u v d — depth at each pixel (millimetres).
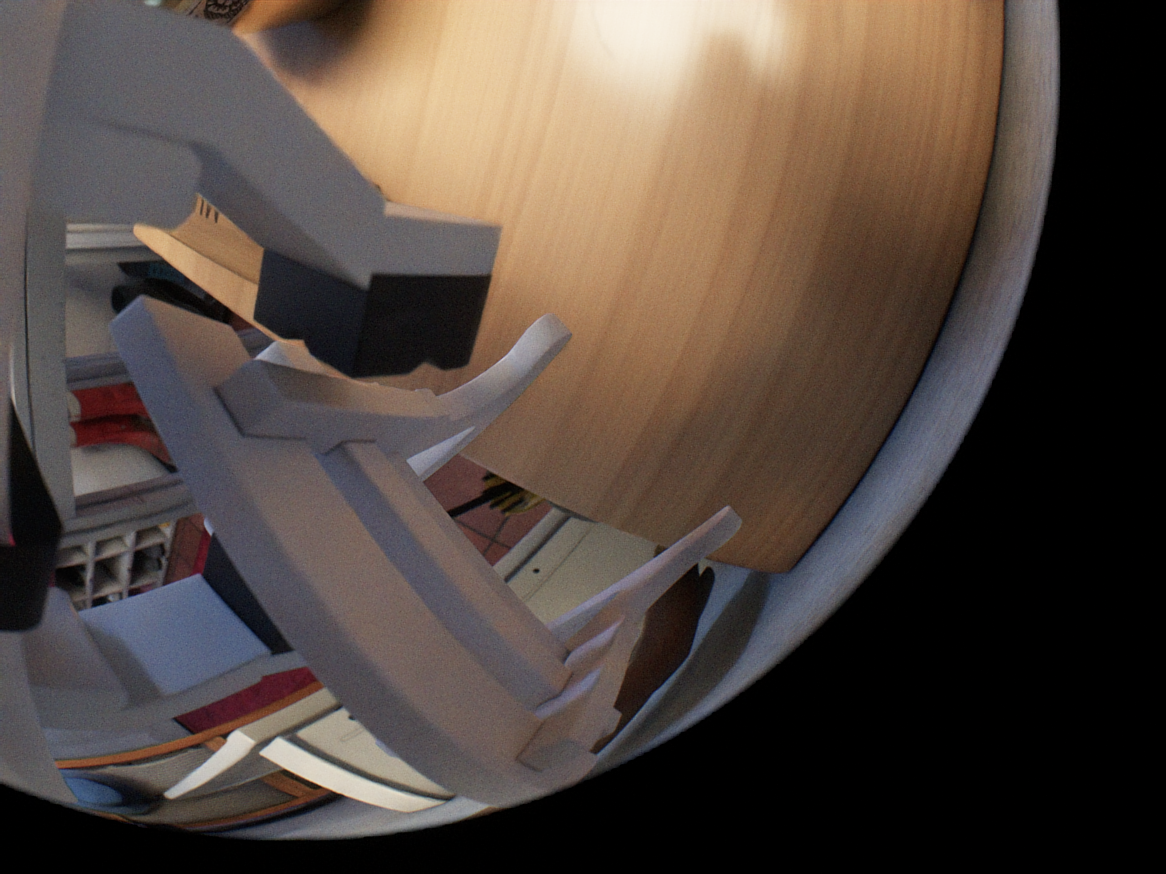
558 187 220
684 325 177
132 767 495
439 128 259
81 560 1329
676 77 193
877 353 113
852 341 124
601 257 204
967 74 100
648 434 175
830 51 150
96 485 1436
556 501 194
